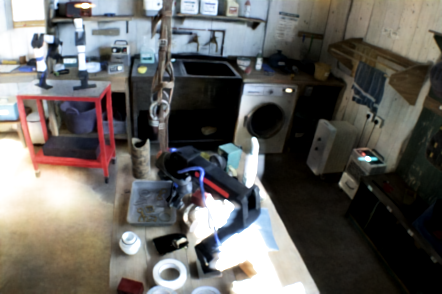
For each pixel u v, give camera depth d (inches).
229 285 37.14
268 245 44.14
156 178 56.30
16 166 98.10
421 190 79.48
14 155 103.85
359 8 105.24
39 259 66.11
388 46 92.42
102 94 85.38
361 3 103.64
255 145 52.39
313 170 114.23
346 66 110.03
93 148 94.85
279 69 124.97
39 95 79.18
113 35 110.12
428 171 77.05
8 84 107.29
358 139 111.76
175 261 38.63
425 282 67.56
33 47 76.35
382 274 74.06
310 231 89.04
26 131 84.75
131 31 111.24
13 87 108.61
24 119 82.62
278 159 125.67
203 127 122.62
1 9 89.19
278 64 125.24
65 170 101.15
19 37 99.32
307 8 123.10
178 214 48.42
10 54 101.46
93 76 95.73
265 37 125.02
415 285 66.84
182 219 47.51
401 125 89.02
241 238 45.00
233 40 123.66
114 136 111.02
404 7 82.71
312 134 144.34
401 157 88.35
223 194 29.87
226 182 29.82
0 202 80.54
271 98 114.30
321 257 79.59
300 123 137.27
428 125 77.07
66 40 105.79
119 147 119.83
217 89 107.61
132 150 52.13
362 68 87.78
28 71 93.33
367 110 105.94
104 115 118.10
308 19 126.03
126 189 51.85
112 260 38.10
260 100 113.60
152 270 37.77
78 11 94.22
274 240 45.14
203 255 35.82
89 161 94.45
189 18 114.30
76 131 107.86
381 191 81.13
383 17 93.05
